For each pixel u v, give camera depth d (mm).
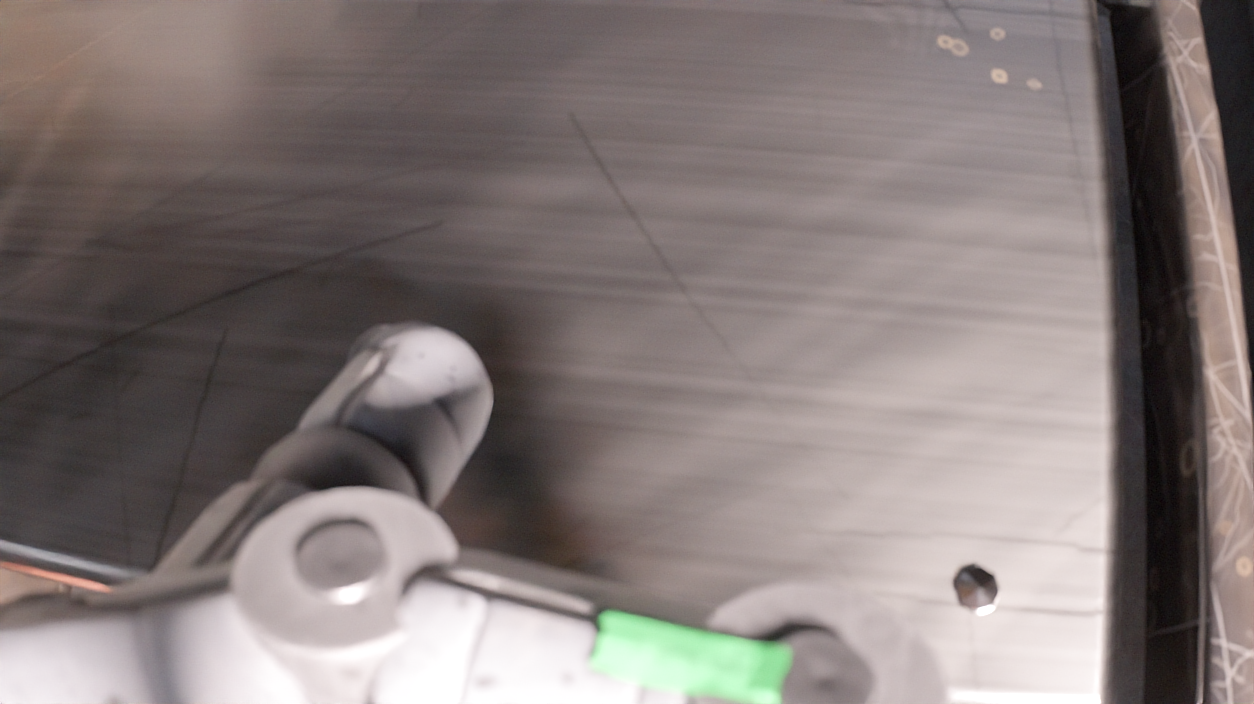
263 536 67
